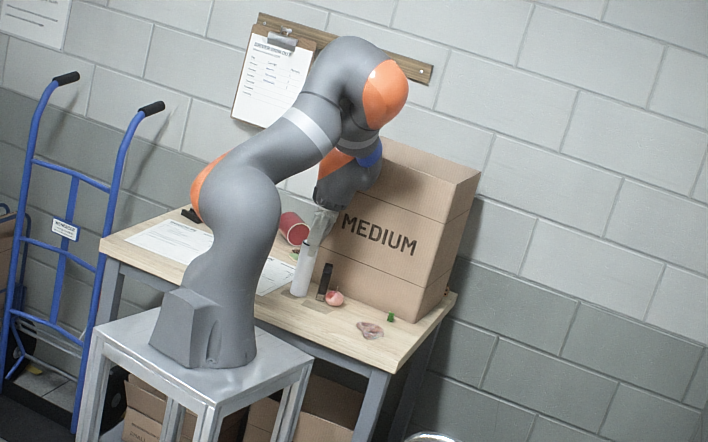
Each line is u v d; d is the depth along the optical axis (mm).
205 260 2074
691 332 2747
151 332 2185
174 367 2060
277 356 2244
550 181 2802
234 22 3040
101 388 2181
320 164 2512
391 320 2611
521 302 2909
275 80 2972
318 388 2944
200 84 3128
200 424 1999
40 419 3234
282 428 2322
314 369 3204
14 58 3369
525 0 2715
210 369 2096
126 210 3331
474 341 2988
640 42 2629
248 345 2161
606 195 2753
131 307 3411
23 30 3320
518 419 2991
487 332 2967
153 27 3145
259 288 2593
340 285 2706
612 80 2679
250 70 2994
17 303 3513
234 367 2128
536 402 2959
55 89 3332
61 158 3383
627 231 2753
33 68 3348
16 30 3331
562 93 2736
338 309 2604
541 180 2810
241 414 3039
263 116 3007
